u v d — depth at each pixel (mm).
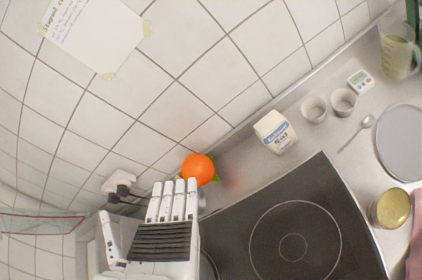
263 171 480
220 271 332
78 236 557
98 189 607
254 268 294
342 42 396
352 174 323
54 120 352
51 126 360
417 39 229
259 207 356
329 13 326
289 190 332
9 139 321
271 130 386
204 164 488
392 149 269
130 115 417
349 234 218
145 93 386
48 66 262
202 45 341
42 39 218
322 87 464
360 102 368
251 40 355
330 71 444
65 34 234
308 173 322
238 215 378
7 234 314
